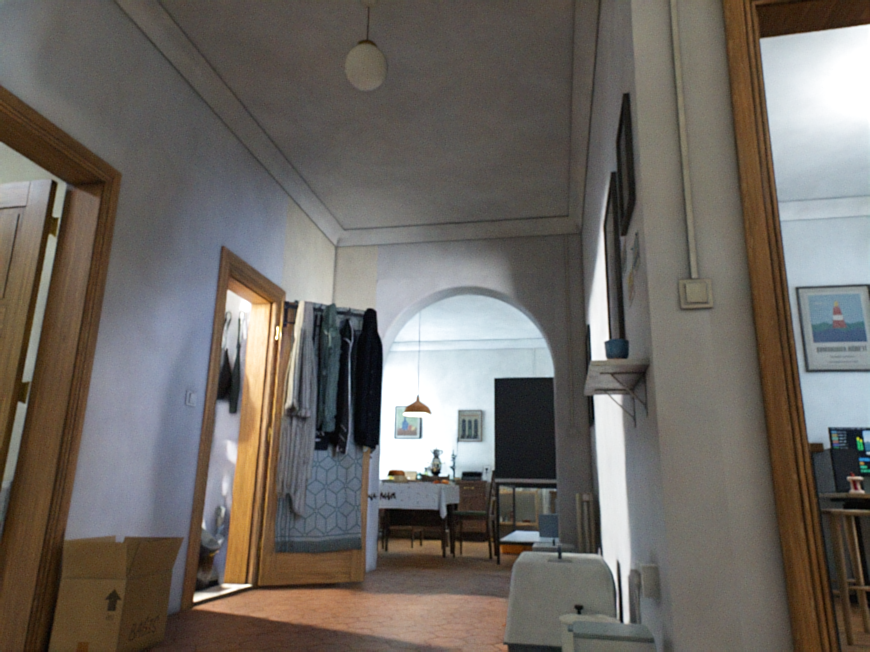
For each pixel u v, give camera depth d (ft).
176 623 10.778
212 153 13.456
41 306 12.679
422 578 16.980
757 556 5.205
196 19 11.584
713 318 5.728
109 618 8.568
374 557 18.785
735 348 5.630
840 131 14.686
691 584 5.242
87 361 9.633
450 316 30.146
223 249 13.642
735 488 5.355
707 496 5.380
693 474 5.441
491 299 27.421
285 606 12.464
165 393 11.598
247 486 15.150
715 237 5.904
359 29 11.708
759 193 5.859
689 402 5.589
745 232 5.827
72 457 9.298
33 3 9.010
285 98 13.779
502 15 11.305
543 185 17.340
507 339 34.210
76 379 9.445
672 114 6.282
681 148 6.140
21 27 8.790
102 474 9.984
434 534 32.769
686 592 5.235
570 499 17.496
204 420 12.740
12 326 9.636
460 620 11.371
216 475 15.452
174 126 12.150
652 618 6.438
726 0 6.394
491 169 16.546
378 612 11.979
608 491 11.765
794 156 15.739
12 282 9.843
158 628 9.353
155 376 11.328
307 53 12.371
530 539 21.668
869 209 17.843
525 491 31.075
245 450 15.383
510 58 12.387
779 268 5.696
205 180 13.148
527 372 33.945
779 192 17.549
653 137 6.261
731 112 6.173
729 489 5.362
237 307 16.482
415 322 31.318
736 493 5.345
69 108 9.564
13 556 8.879
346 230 20.438
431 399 34.569
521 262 19.452
